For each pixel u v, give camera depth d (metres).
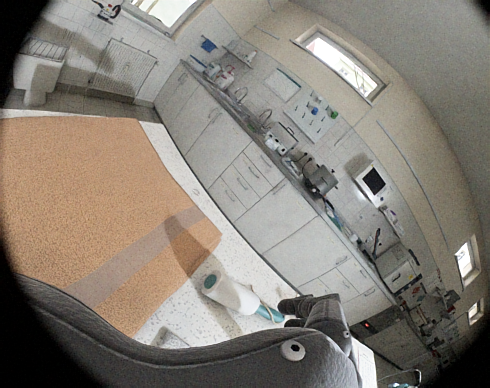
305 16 1.739
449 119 1.043
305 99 1.895
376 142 1.669
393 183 1.623
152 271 0.179
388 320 1.154
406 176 1.551
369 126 1.682
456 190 1.220
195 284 0.228
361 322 1.294
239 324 0.211
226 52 2.200
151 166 0.332
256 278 0.345
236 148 1.573
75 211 0.125
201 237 0.315
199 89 1.677
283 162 1.479
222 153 1.626
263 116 1.992
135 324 0.097
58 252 0.073
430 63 0.836
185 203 0.349
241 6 1.521
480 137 0.657
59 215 0.097
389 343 1.056
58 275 0.057
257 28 1.992
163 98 1.896
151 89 1.789
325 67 1.775
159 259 0.205
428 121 1.358
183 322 0.154
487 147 0.595
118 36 0.838
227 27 1.758
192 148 1.751
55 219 0.089
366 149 1.721
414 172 1.490
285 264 1.529
